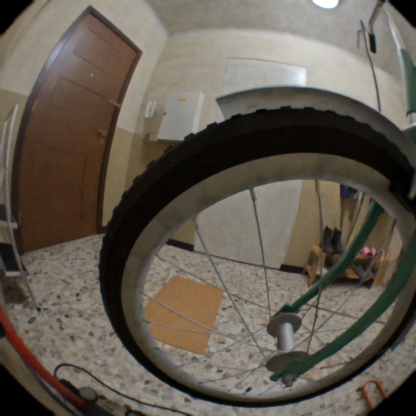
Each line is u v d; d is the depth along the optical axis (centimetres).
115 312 17.7
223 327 75.0
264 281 131.8
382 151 9.5
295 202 149.7
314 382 13.3
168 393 30.1
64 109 89.1
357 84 118.5
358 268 119.1
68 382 15.0
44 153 83.8
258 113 12.7
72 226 124.1
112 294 17.4
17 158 59.4
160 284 106.4
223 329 73.4
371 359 8.8
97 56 93.5
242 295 108.8
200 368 45.9
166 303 86.8
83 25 56.7
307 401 21.2
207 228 170.6
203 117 165.8
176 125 160.1
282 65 141.2
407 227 9.5
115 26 87.1
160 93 176.1
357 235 16.4
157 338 58.5
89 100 110.4
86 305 63.0
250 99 14.4
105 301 17.5
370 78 109.9
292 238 151.7
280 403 12.6
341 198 137.6
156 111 178.1
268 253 157.7
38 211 86.1
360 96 120.0
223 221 166.6
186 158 13.6
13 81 31.3
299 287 122.6
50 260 83.2
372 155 10.2
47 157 87.6
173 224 15.5
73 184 120.1
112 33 91.1
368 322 7.1
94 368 29.5
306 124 11.2
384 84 103.0
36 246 83.5
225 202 165.2
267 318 84.1
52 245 100.9
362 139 10.0
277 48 139.6
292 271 151.3
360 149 10.5
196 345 58.9
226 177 14.0
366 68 108.7
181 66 168.4
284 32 129.0
